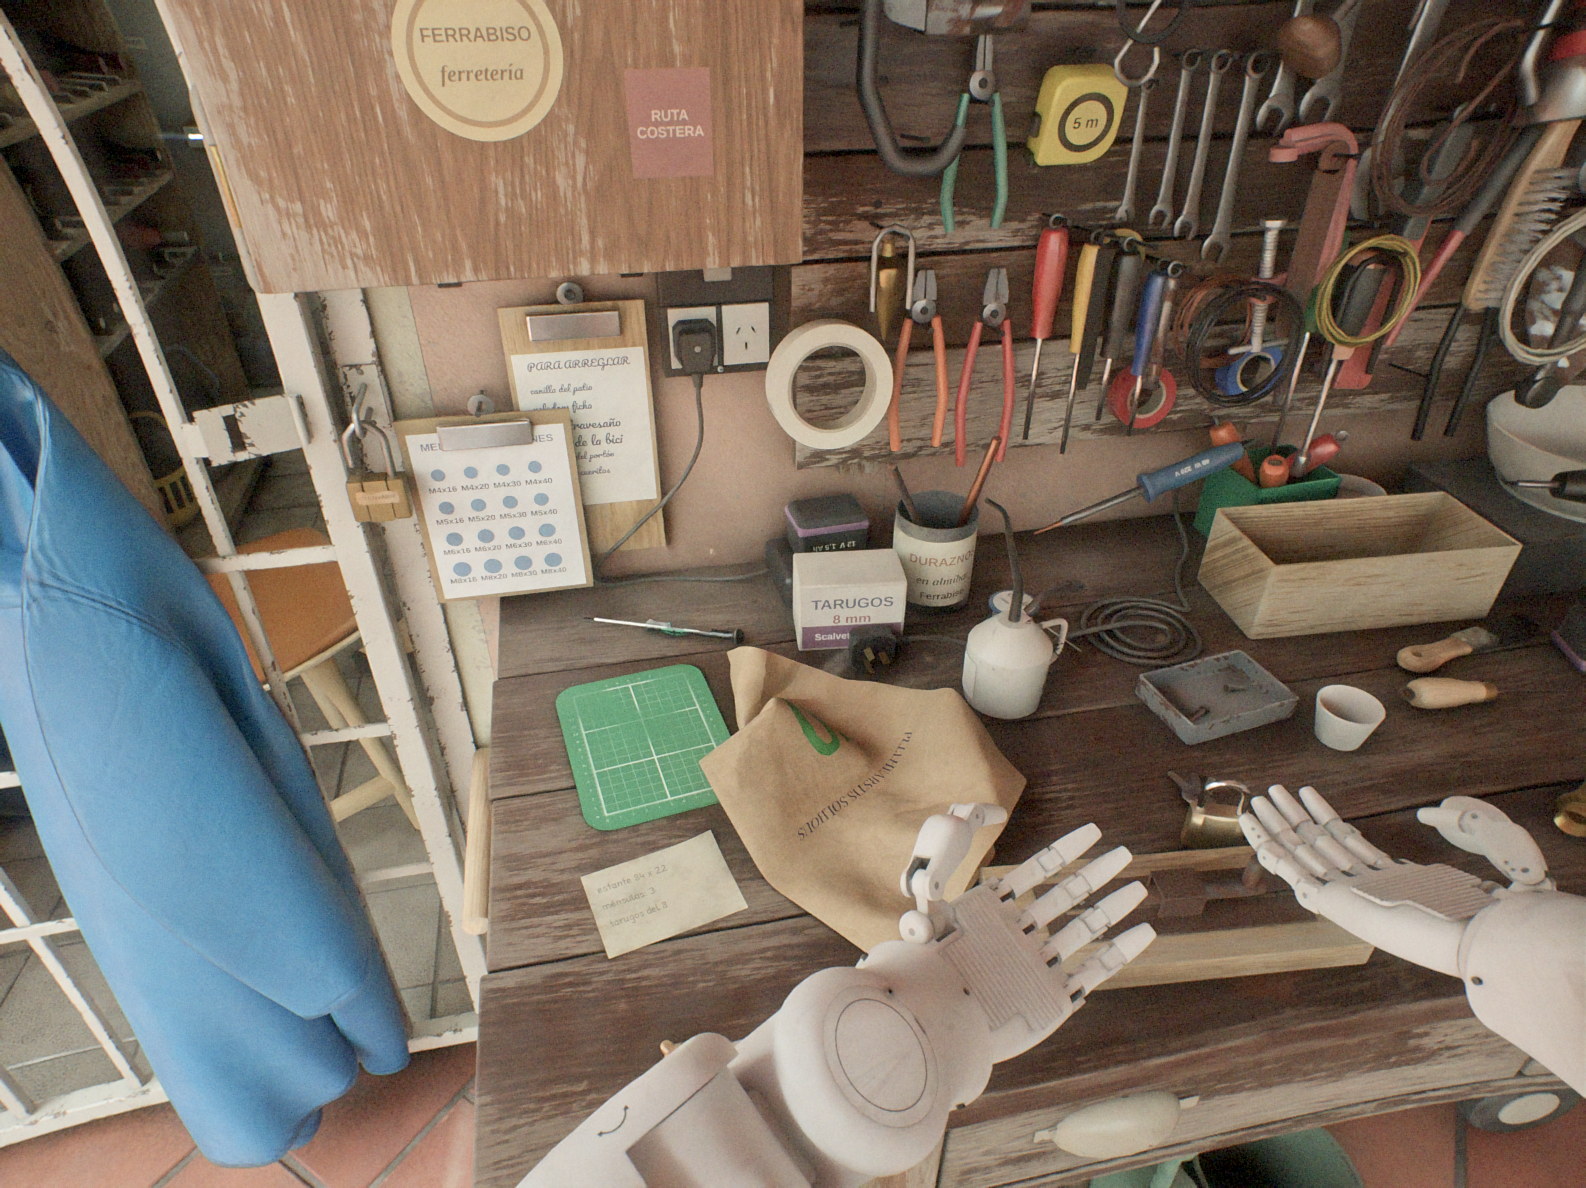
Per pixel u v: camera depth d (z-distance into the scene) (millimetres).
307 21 547
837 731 798
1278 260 981
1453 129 875
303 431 857
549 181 616
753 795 735
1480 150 962
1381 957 676
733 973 665
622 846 754
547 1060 616
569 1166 325
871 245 887
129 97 2369
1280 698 882
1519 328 1089
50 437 781
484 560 975
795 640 969
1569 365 1059
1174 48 847
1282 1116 792
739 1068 408
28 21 2283
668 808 781
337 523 921
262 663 997
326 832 1102
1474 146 888
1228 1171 1293
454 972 1539
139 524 842
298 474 2877
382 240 615
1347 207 898
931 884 501
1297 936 664
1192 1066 632
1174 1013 642
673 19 582
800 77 613
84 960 1557
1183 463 1024
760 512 1056
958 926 511
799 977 663
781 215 657
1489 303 980
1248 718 853
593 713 873
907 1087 386
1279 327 935
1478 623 991
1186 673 909
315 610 1526
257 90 559
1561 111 850
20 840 1756
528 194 618
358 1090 1385
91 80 2257
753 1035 418
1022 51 823
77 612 825
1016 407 1012
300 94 564
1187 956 651
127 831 926
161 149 2433
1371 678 920
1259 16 848
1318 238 893
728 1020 637
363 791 1678
